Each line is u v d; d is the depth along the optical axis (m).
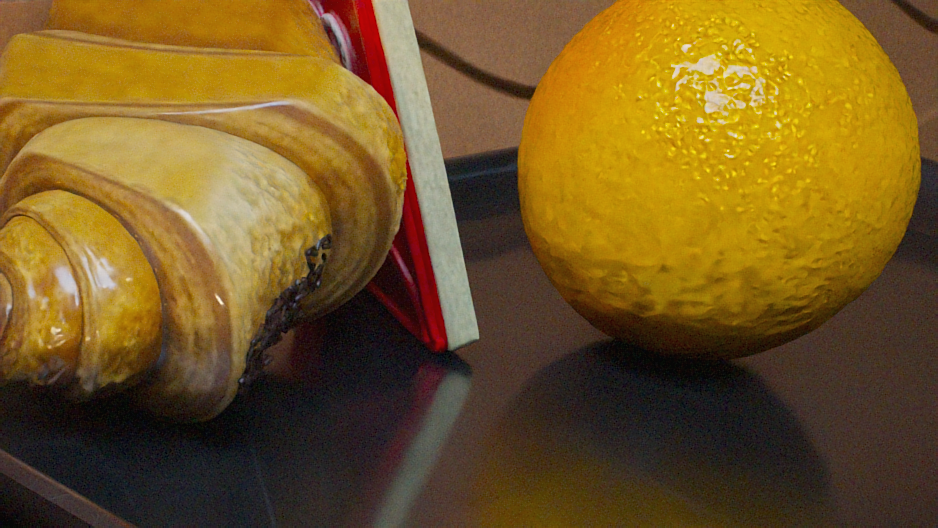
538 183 0.511
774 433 0.499
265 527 0.425
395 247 0.519
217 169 0.443
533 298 0.557
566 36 0.656
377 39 0.485
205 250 0.432
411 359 0.510
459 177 0.601
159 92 0.463
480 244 0.588
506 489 0.454
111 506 0.425
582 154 0.500
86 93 0.465
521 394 0.500
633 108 0.494
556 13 0.650
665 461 0.477
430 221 0.499
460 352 0.518
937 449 0.503
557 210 0.506
